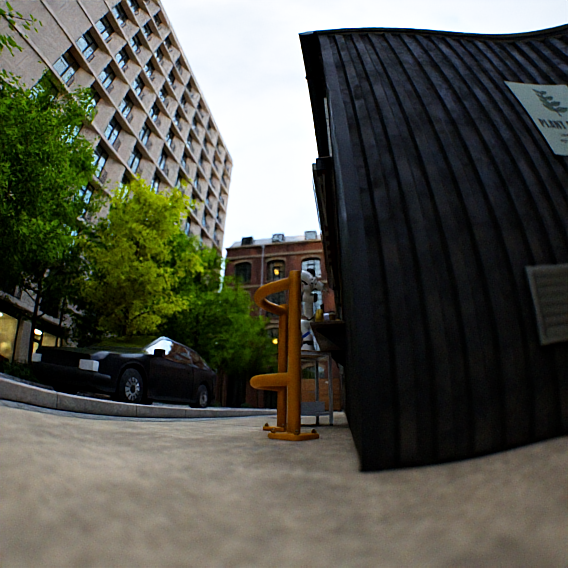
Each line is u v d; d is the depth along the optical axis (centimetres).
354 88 132.2
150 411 284.2
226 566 23.1
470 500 37.1
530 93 114.6
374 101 128.2
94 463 58.8
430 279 90.3
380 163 111.2
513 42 138.0
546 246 86.8
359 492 54.3
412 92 127.6
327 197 298.9
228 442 143.3
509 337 78.2
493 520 27.4
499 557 20.3
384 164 112.6
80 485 39.4
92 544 21.7
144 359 480.0
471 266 90.8
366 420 78.8
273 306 259.6
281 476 72.1
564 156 96.9
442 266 92.9
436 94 124.4
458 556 21.4
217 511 42.1
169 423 241.2
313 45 169.8
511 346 77.0
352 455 104.2
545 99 111.4
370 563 23.4
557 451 50.4
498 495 35.4
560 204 89.3
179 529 32.0
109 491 41.4
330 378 317.1
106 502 35.4
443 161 108.4
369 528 34.2
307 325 350.8
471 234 94.1
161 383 520.5
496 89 121.8
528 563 19.4
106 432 121.2
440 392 77.5
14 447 47.6
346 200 107.0
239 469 79.2
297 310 198.5
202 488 55.8
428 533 28.6
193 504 44.3
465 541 24.0
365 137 117.6
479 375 76.5
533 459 49.6
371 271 97.1
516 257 86.5
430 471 64.8
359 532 33.1
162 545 25.7
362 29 158.4
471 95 121.7
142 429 163.3
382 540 29.3
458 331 84.3
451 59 134.4
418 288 91.6
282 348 258.7
